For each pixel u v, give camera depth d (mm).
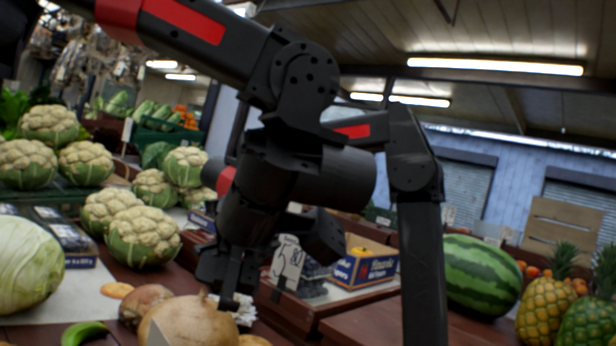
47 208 835
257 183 287
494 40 2192
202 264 328
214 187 592
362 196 308
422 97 3827
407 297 418
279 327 701
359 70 3337
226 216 322
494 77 2589
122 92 3528
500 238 2096
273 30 271
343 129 489
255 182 287
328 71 279
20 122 983
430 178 408
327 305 694
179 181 1192
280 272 722
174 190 1257
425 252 415
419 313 408
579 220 1869
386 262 1053
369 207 2641
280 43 279
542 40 1998
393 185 428
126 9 235
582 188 5357
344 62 3411
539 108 3134
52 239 515
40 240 484
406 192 433
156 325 299
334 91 291
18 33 246
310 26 2824
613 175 5132
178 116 4050
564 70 2119
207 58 260
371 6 2254
